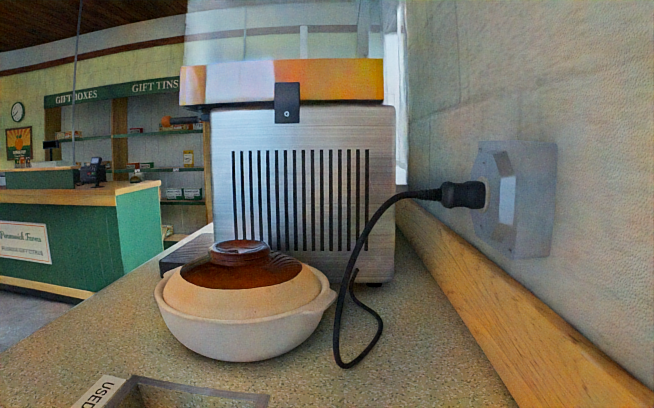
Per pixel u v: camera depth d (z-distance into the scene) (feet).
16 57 12.967
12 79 13.127
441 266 1.929
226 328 1.105
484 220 1.072
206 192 12.288
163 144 13.234
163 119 2.264
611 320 0.613
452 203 1.047
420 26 2.574
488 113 1.409
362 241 1.095
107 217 7.084
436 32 2.137
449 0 1.798
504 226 0.967
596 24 0.649
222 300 1.165
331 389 1.080
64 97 12.001
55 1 9.220
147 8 11.468
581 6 0.692
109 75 12.990
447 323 1.515
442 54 2.045
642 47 0.521
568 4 0.746
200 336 1.125
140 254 8.007
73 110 6.953
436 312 1.636
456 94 1.830
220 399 1.008
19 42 12.149
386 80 7.559
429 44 2.343
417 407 0.962
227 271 1.274
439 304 1.724
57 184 7.082
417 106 2.847
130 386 0.982
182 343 1.226
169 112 13.078
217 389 1.044
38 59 12.952
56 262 7.295
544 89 0.943
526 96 1.065
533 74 1.002
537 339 0.847
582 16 0.696
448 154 2.022
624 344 0.560
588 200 0.746
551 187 0.908
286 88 1.809
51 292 7.373
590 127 0.728
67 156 13.443
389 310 1.687
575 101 0.785
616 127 0.626
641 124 0.546
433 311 1.649
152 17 12.473
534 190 0.911
